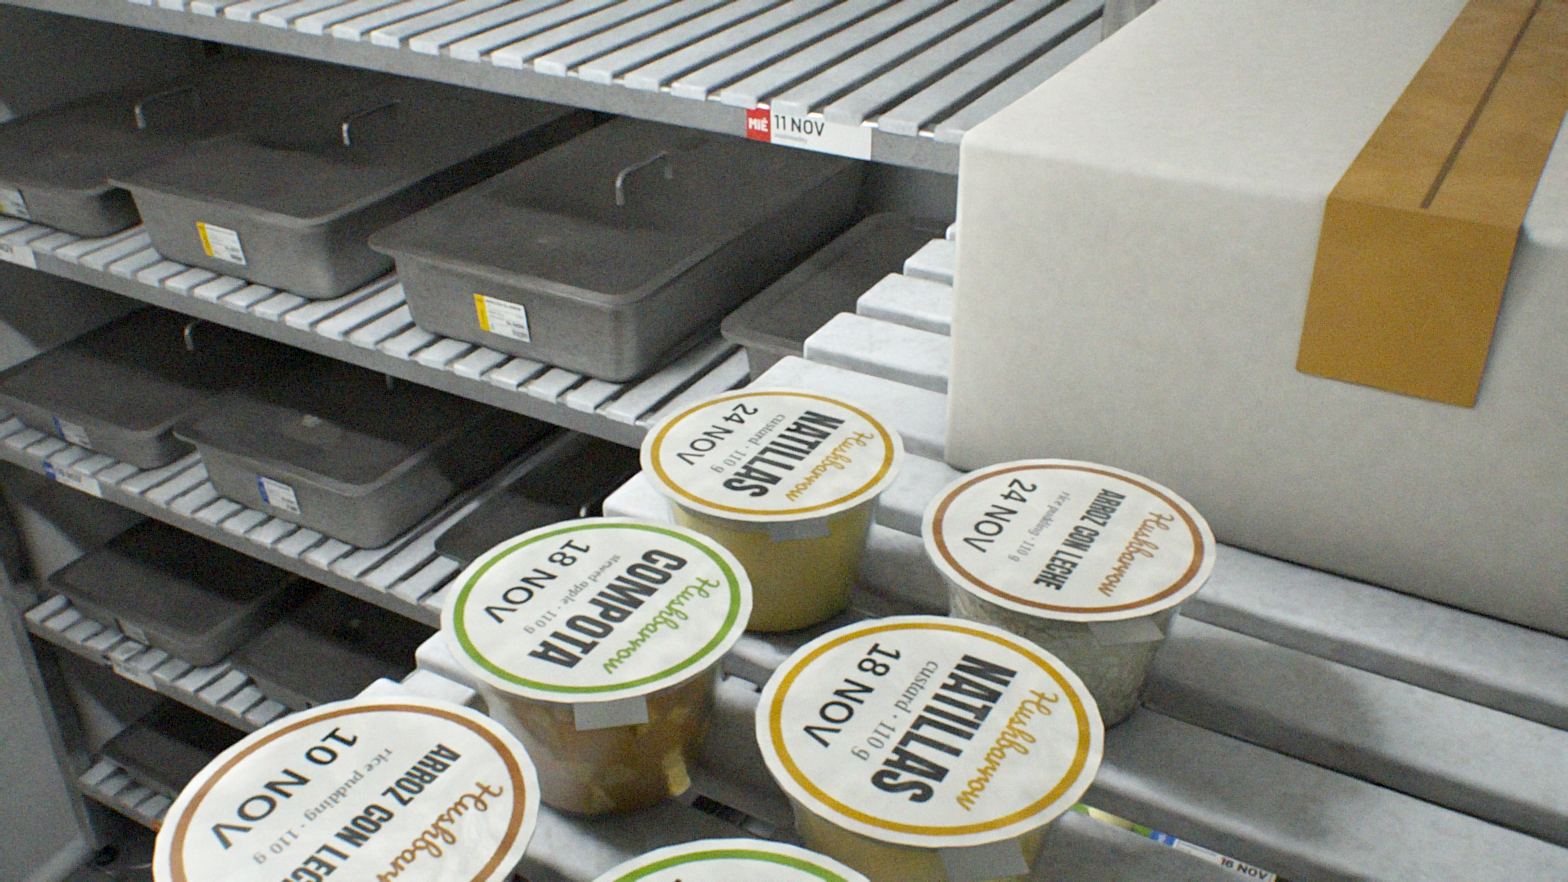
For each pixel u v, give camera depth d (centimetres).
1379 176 41.7
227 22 141.2
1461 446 41.7
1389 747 39.1
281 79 209.4
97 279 171.1
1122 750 39.1
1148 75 50.4
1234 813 37.1
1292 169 42.4
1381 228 40.1
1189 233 43.0
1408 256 40.0
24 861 239.1
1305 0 59.0
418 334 152.4
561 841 36.5
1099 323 45.7
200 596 211.7
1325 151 43.6
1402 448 42.5
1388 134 44.8
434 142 174.7
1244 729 40.9
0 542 213.0
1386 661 42.9
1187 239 43.1
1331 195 40.5
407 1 143.5
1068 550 38.6
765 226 155.4
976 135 45.4
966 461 50.7
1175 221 43.1
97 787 233.8
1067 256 45.3
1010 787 31.1
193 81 208.9
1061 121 46.2
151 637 209.0
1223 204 42.2
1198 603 45.3
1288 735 40.2
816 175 162.6
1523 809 37.6
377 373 193.5
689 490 41.3
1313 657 42.4
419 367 149.4
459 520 168.7
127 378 200.5
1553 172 42.0
